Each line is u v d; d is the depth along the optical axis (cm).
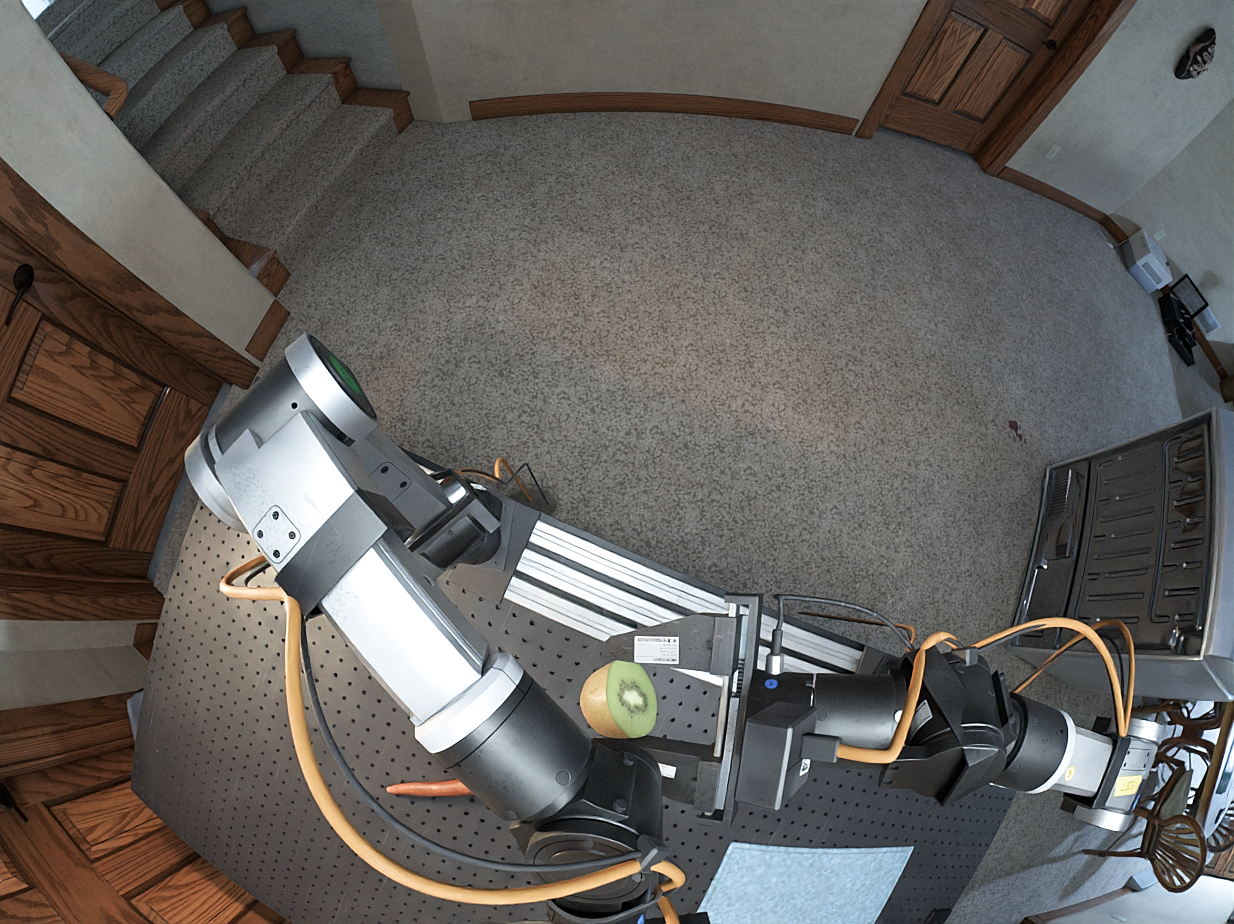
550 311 150.8
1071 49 83.4
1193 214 109.0
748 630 26.5
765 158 169.1
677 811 57.3
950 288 159.0
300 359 19.9
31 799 35.8
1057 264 168.6
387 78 149.7
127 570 116.9
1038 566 126.2
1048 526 128.1
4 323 51.1
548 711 19.3
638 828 17.4
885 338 152.3
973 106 147.6
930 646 23.1
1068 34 79.0
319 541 18.1
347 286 152.6
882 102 151.9
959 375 150.5
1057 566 117.6
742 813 57.2
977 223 169.1
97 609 94.6
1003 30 97.6
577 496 138.7
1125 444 99.5
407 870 11.7
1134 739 15.6
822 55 135.5
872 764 20.7
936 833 54.8
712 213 161.1
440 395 144.3
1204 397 160.7
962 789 17.4
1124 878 88.3
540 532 63.0
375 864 11.3
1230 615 39.1
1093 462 113.9
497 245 156.2
